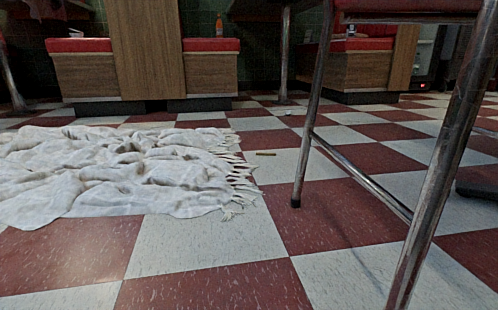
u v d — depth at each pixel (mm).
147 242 556
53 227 607
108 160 916
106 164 893
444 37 2389
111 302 422
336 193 745
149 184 793
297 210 666
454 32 2373
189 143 1078
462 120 224
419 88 2564
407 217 282
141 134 1115
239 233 582
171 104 1758
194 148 1060
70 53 1546
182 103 1769
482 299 422
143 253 525
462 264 492
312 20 2722
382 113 1725
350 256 513
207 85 1747
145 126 1463
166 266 493
